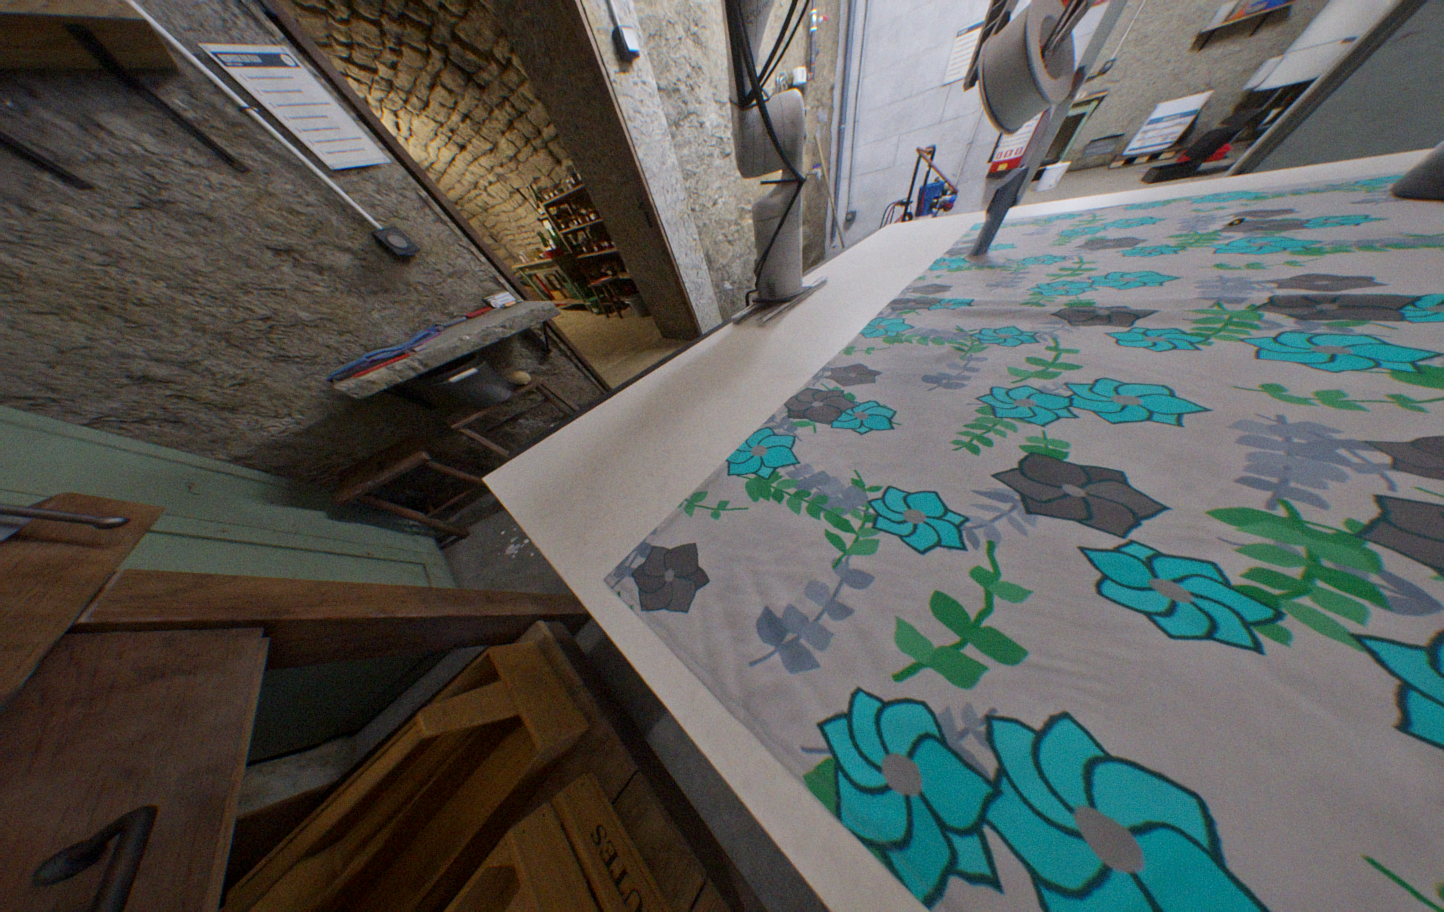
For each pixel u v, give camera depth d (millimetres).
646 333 2664
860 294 596
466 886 306
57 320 634
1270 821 109
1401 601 142
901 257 720
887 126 2063
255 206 732
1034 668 152
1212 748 123
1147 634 152
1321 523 170
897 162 2184
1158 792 118
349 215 838
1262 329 291
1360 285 307
